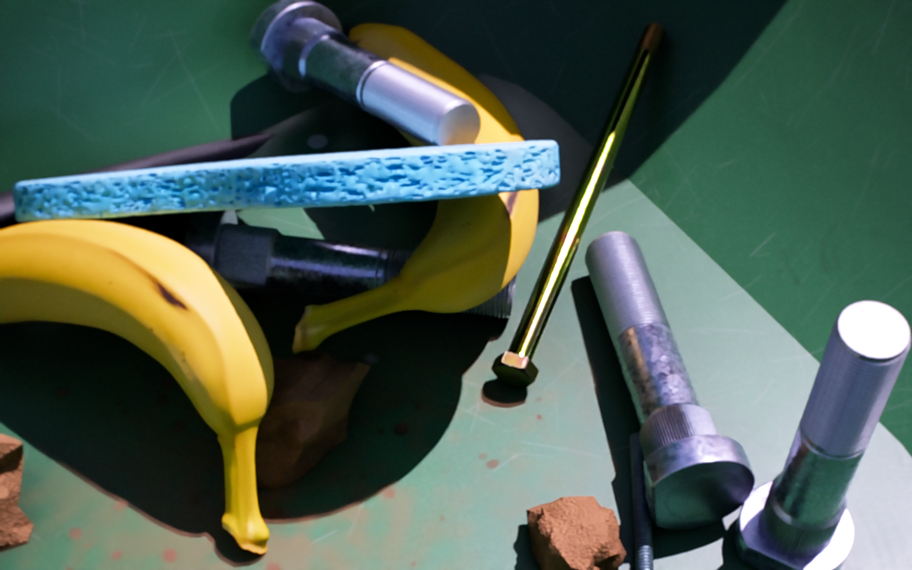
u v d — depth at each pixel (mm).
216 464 496
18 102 541
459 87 531
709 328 531
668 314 535
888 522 485
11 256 472
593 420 508
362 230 557
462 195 409
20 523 477
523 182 421
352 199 407
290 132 588
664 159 569
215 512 485
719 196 555
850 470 420
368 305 482
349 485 492
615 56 589
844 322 376
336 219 560
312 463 493
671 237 556
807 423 411
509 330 530
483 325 531
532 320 511
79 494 489
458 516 485
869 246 524
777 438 504
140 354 523
